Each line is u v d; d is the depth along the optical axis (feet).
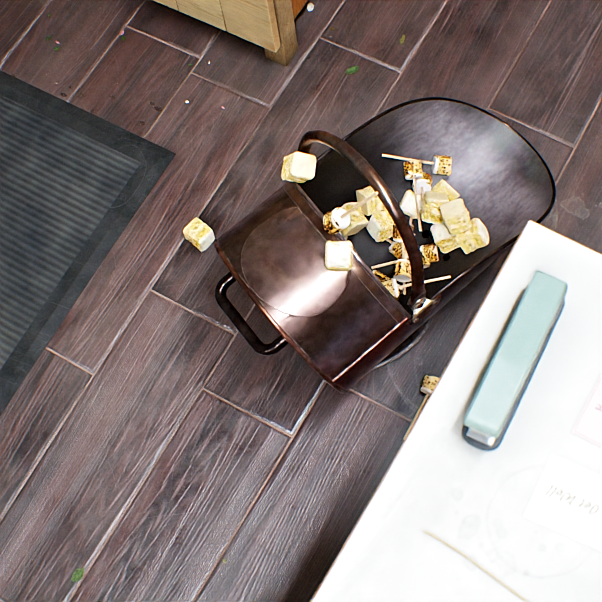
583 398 3.238
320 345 5.391
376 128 5.950
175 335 6.519
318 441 6.234
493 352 3.309
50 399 6.434
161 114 7.066
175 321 6.550
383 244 6.222
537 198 5.949
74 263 6.716
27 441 6.353
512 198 6.049
